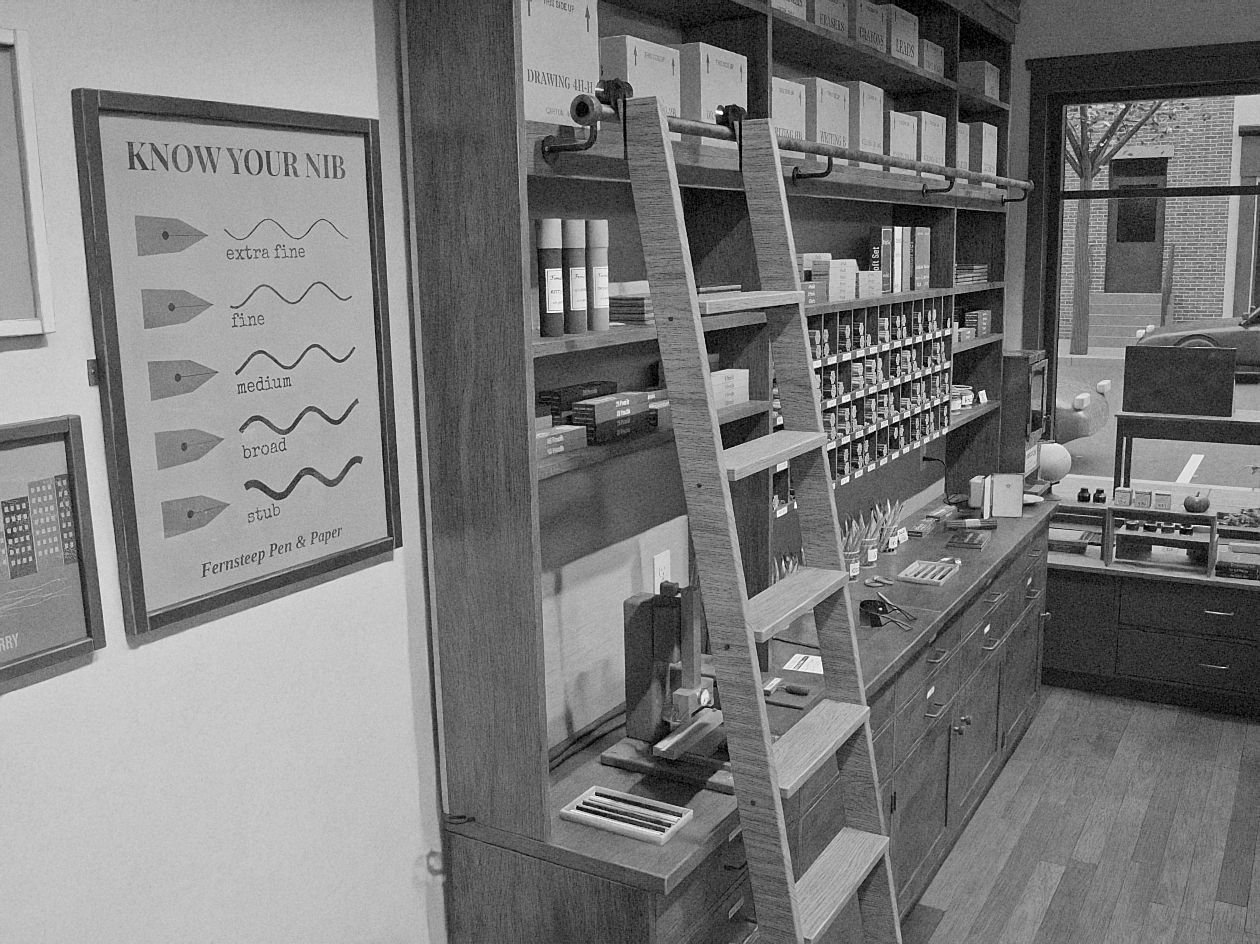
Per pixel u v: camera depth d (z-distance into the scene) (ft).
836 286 9.593
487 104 5.596
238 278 5.108
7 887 4.396
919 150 11.175
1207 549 15.340
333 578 5.801
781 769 6.150
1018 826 12.210
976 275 13.494
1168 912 10.498
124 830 4.844
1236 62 15.138
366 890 6.183
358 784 6.070
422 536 6.359
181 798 5.091
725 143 7.599
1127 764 13.573
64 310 4.431
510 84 5.508
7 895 4.398
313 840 5.815
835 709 6.934
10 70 4.127
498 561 6.056
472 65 5.601
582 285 6.412
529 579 5.970
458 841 6.573
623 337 6.512
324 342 5.584
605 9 7.287
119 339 4.620
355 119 5.573
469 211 5.762
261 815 5.504
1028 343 17.222
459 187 5.768
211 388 5.032
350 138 5.615
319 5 5.405
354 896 6.106
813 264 9.501
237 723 5.338
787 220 6.727
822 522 6.918
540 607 6.022
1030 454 14.647
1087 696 15.673
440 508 6.200
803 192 8.515
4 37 4.051
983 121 13.733
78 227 4.451
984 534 12.269
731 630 5.859
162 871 5.028
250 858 5.463
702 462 5.777
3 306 4.189
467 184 5.740
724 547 5.796
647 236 5.715
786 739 6.527
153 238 4.716
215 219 4.974
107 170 4.506
